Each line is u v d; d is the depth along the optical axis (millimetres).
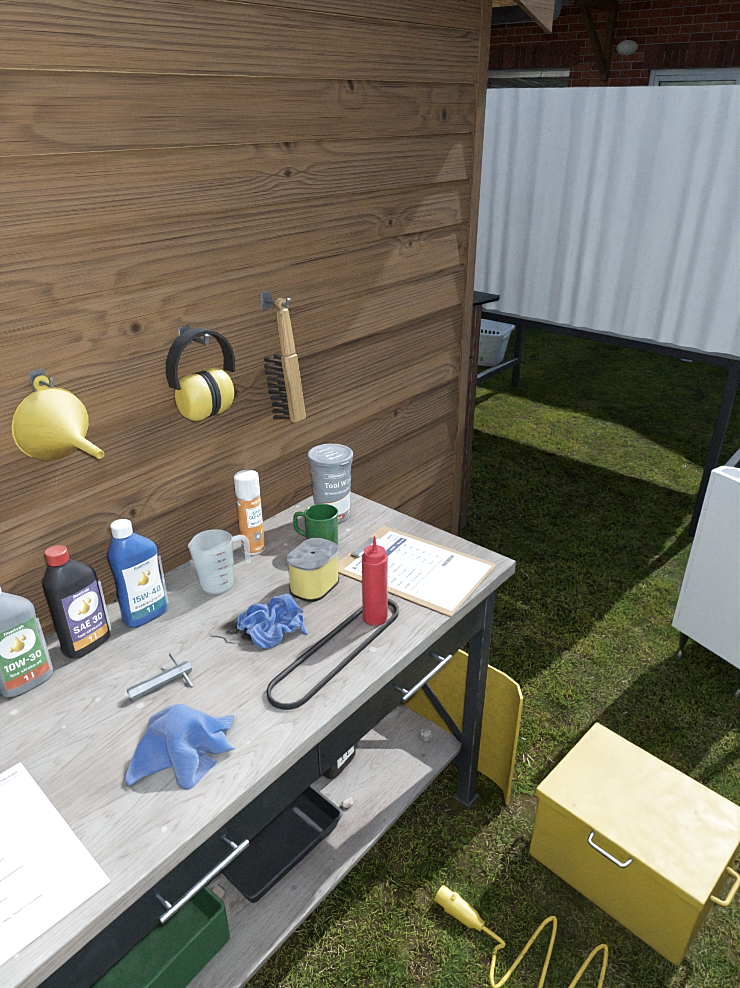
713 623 2400
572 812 1732
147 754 1162
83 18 1142
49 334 1263
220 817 1092
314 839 1687
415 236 1969
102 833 1055
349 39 1570
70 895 970
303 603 1539
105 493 1456
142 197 1313
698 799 1763
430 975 1657
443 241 2069
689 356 3012
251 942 1524
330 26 1520
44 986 956
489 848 1937
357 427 2034
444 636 1577
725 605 2340
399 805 1820
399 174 1829
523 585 2995
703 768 2167
